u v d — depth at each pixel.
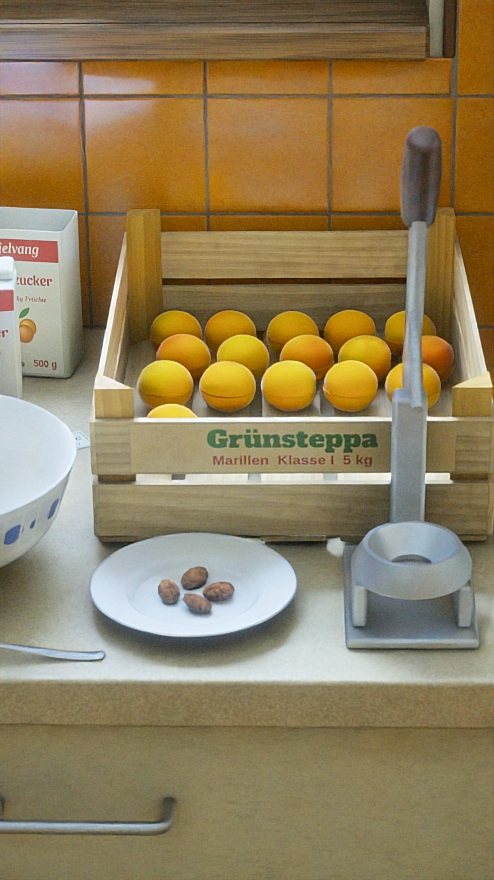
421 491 1.513
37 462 1.592
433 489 1.547
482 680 1.407
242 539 1.549
